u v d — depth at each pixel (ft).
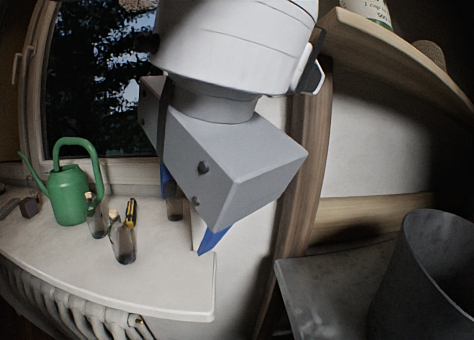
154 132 0.433
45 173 1.636
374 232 0.979
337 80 0.803
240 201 0.296
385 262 0.736
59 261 0.775
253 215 1.029
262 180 0.293
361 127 0.882
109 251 0.978
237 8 0.166
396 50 0.346
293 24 0.192
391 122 0.868
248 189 0.282
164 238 1.182
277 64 0.236
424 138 0.897
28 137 1.543
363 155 0.934
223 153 0.274
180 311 0.668
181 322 1.398
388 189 1.014
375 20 0.381
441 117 0.833
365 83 0.800
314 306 0.585
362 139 0.904
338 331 0.445
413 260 0.279
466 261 0.266
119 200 1.679
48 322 0.934
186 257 1.021
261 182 0.296
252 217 1.032
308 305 0.595
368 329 0.387
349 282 0.672
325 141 0.716
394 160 0.948
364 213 0.924
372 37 0.341
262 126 0.381
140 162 1.660
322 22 0.400
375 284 0.615
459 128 0.850
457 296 0.225
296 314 0.561
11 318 1.139
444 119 0.836
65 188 1.074
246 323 1.414
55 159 1.118
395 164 0.957
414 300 0.224
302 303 0.609
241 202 0.303
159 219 1.410
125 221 1.237
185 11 0.178
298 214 0.819
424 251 0.498
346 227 0.947
